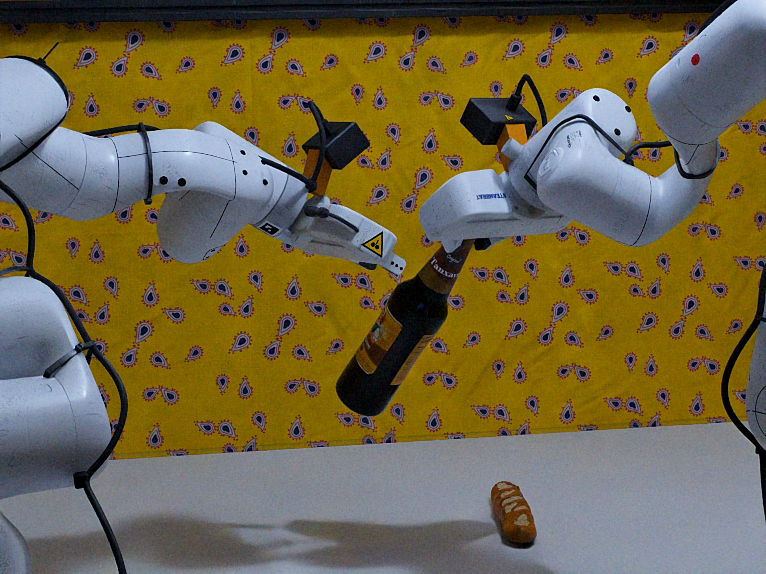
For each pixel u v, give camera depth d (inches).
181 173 76.10
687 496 98.15
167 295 108.17
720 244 114.60
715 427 114.62
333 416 111.01
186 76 106.90
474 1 108.54
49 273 106.68
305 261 109.56
